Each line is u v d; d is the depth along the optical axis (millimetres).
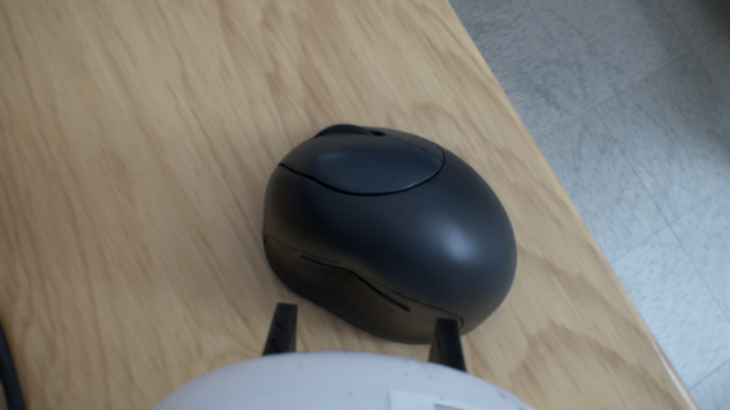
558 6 1150
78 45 190
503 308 196
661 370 200
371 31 207
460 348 96
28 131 183
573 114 1110
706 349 1062
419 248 127
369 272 133
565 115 1107
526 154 208
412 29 210
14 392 164
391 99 204
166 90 192
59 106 186
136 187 185
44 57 188
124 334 176
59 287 176
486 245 139
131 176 185
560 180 1080
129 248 181
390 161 132
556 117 1103
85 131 185
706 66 1178
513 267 158
